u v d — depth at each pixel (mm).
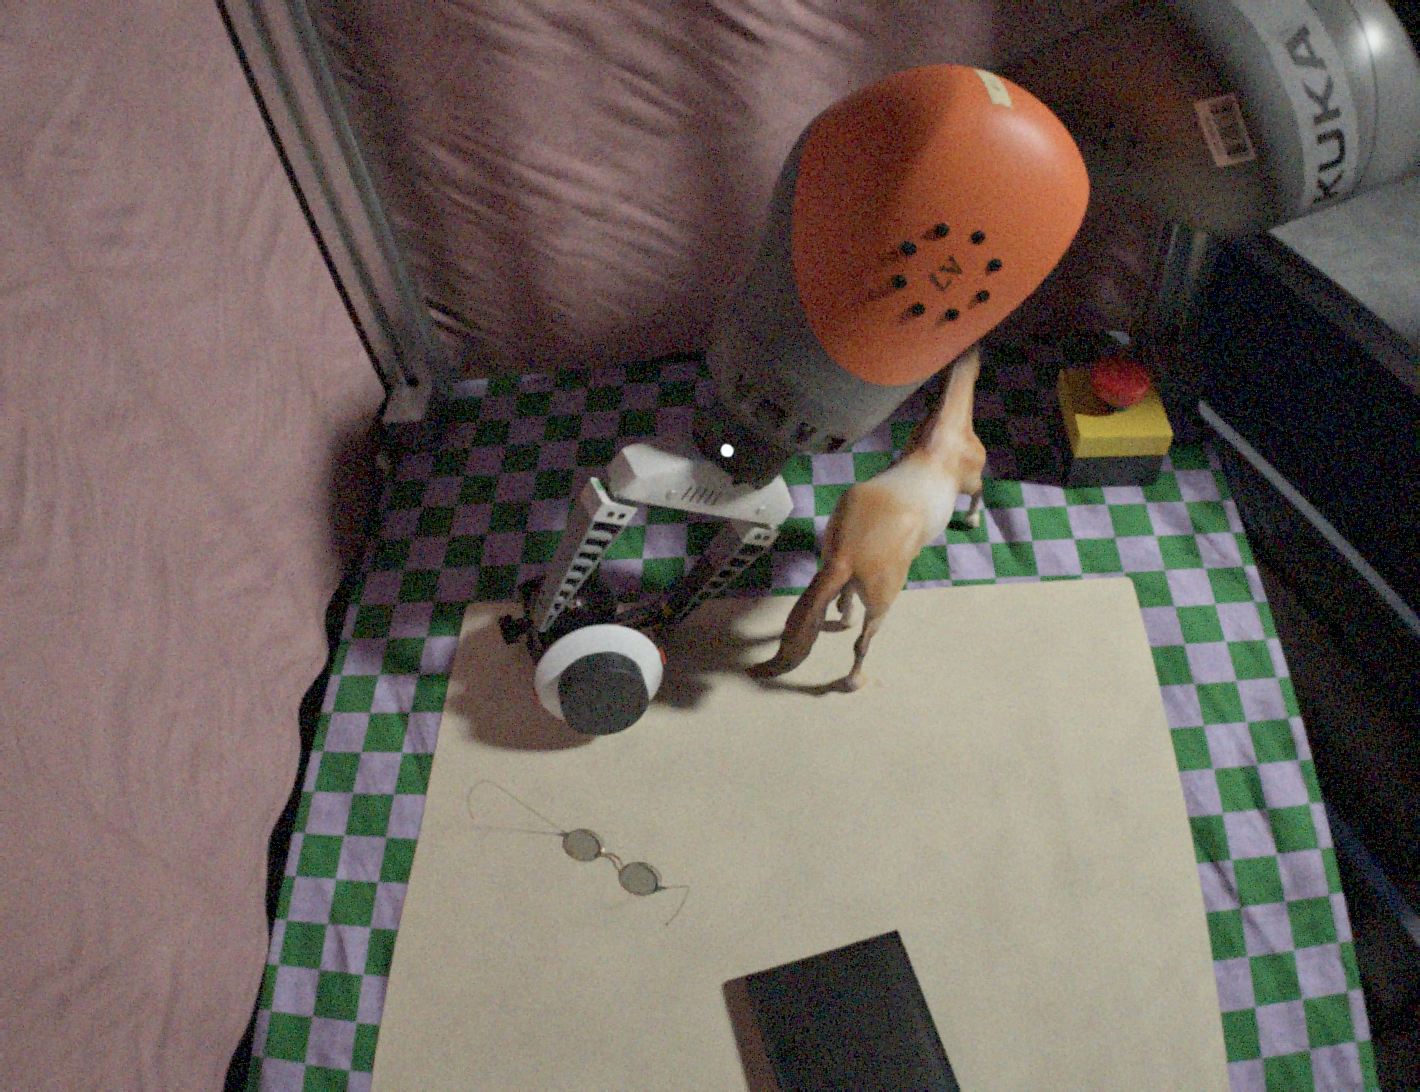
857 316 433
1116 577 631
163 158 469
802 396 464
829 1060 464
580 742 606
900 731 586
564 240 705
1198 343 1776
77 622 416
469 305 771
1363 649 1356
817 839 552
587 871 555
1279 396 1673
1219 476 671
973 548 659
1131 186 460
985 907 515
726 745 594
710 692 617
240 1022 507
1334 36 354
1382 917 1113
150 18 448
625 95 617
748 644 634
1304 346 1747
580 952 527
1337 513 1502
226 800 543
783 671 562
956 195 391
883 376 457
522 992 516
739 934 524
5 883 340
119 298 455
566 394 795
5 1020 336
